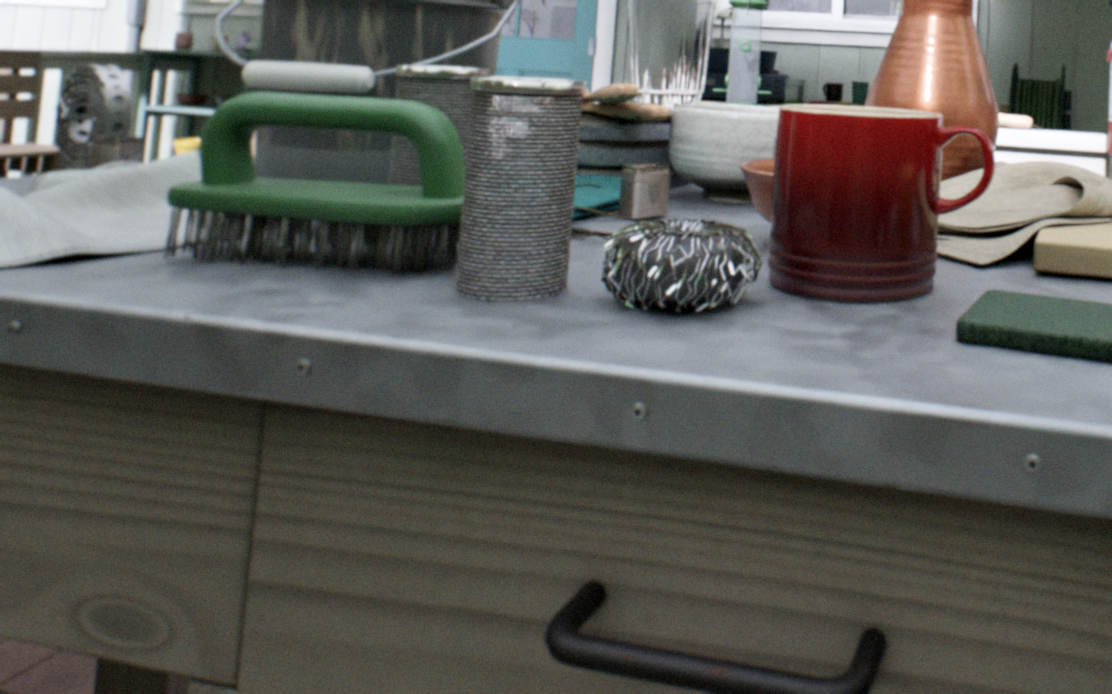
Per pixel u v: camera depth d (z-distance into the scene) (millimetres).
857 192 464
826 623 351
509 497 378
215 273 452
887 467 326
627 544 367
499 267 431
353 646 385
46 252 451
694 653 359
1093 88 4397
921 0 766
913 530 348
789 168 480
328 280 451
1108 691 331
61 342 393
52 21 5546
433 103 600
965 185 720
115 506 418
